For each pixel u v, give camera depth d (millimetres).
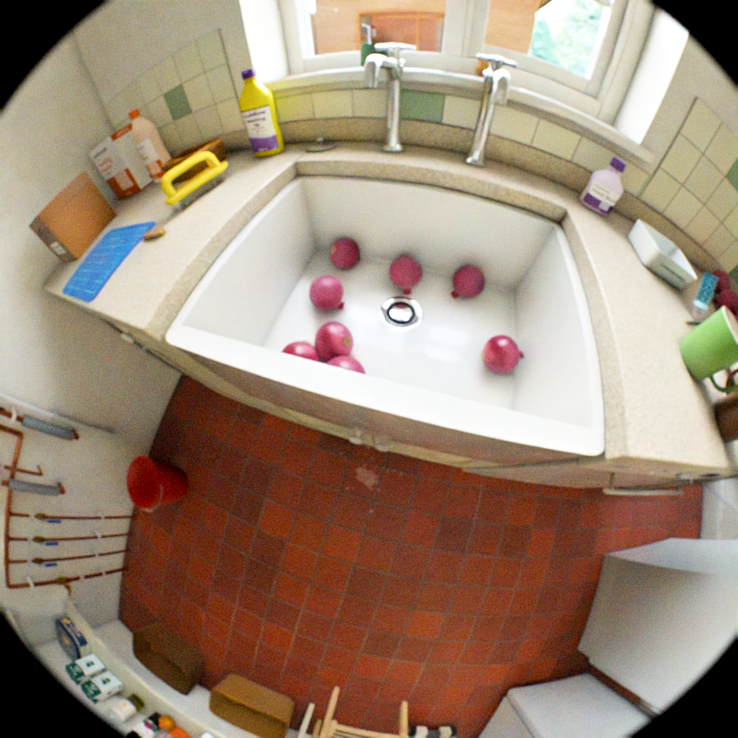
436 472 970
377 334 505
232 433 1039
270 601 707
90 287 274
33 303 315
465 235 465
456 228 457
